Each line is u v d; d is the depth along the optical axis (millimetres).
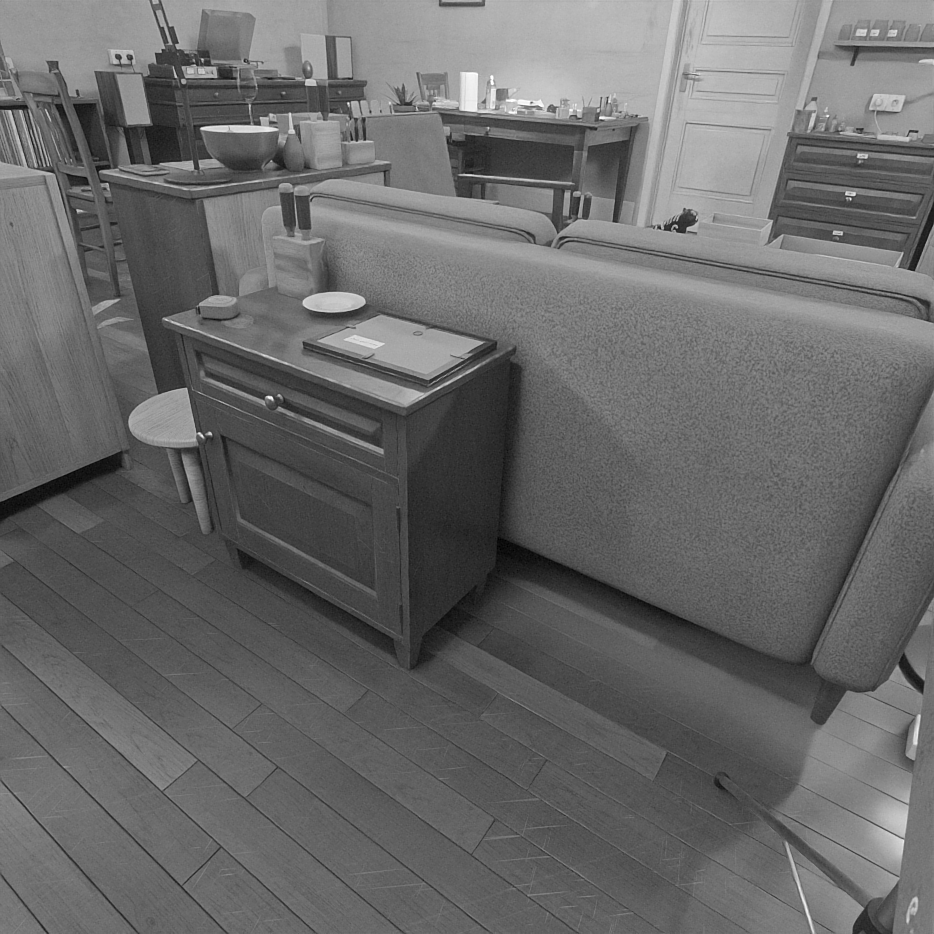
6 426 1618
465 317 1271
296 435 1192
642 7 4462
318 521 1274
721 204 4795
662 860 1040
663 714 1275
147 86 4671
